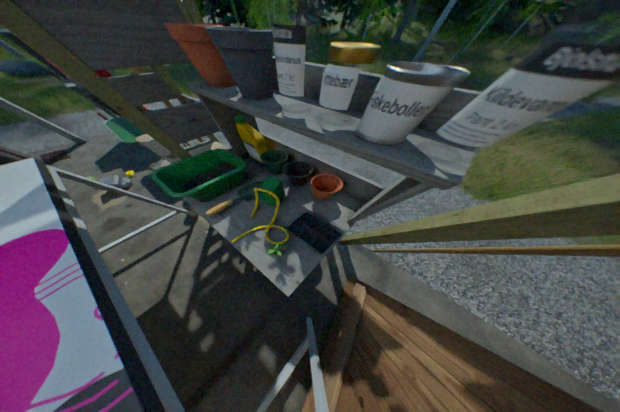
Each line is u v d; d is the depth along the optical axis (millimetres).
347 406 471
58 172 547
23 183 427
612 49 74
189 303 905
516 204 219
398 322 480
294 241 398
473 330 868
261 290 961
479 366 277
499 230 238
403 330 449
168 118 405
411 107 139
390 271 1062
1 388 196
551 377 759
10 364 210
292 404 679
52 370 208
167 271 1014
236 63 220
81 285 273
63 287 270
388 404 376
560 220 178
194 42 245
